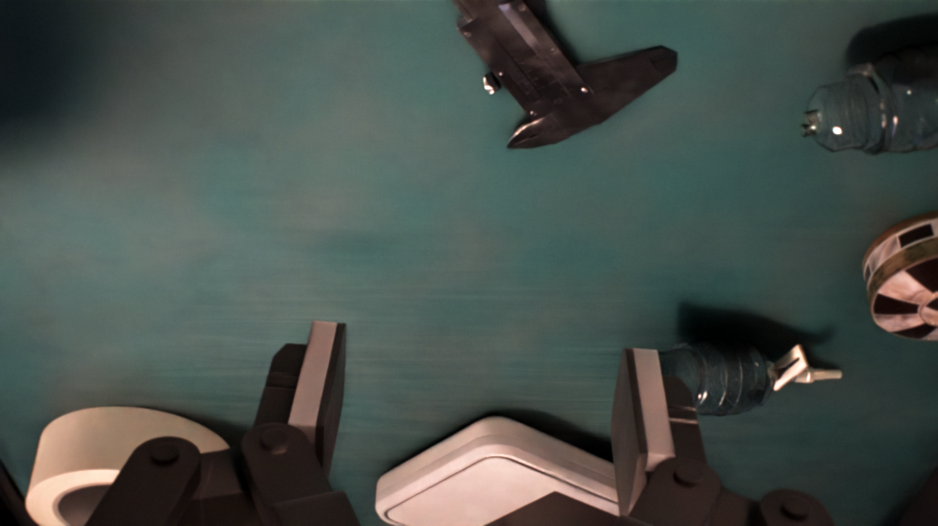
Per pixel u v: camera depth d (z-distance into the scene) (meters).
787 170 0.522
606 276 0.584
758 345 0.630
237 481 0.222
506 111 0.496
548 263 0.576
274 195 0.539
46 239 0.566
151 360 0.648
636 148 0.512
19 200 0.544
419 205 0.543
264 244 0.567
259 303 0.605
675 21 0.457
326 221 0.553
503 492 0.707
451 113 0.497
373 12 0.455
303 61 0.475
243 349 0.638
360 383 0.664
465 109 0.495
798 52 0.468
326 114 0.498
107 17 0.458
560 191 0.535
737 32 0.461
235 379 0.662
